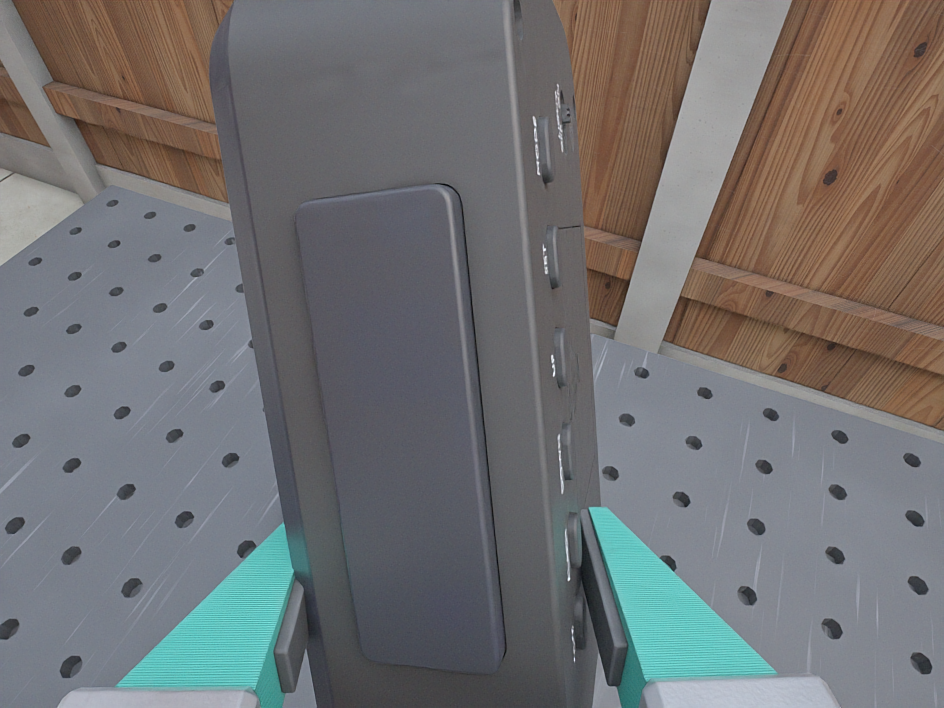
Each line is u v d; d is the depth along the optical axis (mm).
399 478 79
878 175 930
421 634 83
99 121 1591
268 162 77
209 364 489
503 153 70
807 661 351
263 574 94
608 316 1387
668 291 1202
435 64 70
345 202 73
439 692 88
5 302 532
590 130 1077
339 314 76
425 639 83
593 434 139
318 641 93
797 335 1207
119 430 448
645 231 1124
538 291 76
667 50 929
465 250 74
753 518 409
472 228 73
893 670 348
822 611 370
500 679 85
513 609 83
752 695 73
